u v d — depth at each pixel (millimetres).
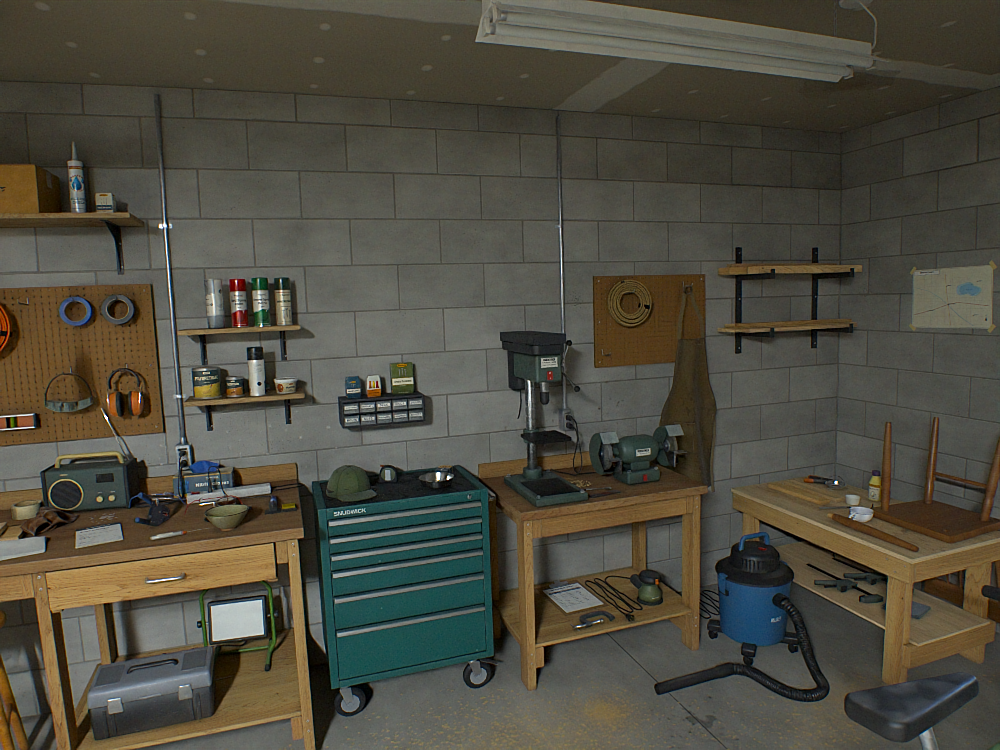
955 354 3156
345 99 2812
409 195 2941
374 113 2857
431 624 2666
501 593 3242
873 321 3600
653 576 3060
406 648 2641
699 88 2857
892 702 1108
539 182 3137
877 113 3306
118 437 2644
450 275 3037
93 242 2548
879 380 3588
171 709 2241
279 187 2758
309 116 2771
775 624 2880
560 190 3151
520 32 1639
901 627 2601
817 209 3701
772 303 3656
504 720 2560
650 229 3358
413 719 2583
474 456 3159
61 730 2061
